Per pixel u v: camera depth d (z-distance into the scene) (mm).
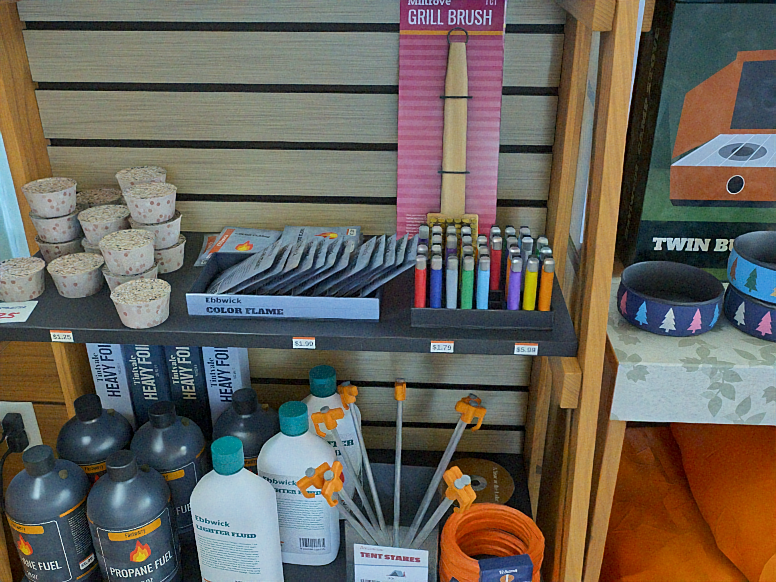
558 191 952
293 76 969
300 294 889
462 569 906
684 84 853
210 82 978
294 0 927
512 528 988
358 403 1196
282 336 814
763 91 852
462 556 911
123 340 828
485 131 928
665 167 898
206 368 1098
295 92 979
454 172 921
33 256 997
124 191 925
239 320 841
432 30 908
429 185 945
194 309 841
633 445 1201
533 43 934
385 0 921
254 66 966
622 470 1149
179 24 960
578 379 782
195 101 991
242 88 993
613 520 1083
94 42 963
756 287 814
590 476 809
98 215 951
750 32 824
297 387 1189
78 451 988
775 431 948
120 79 983
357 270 825
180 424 1006
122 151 1027
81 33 959
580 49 869
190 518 1025
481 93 919
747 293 827
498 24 902
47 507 894
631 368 795
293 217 1058
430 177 943
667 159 894
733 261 843
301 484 844
